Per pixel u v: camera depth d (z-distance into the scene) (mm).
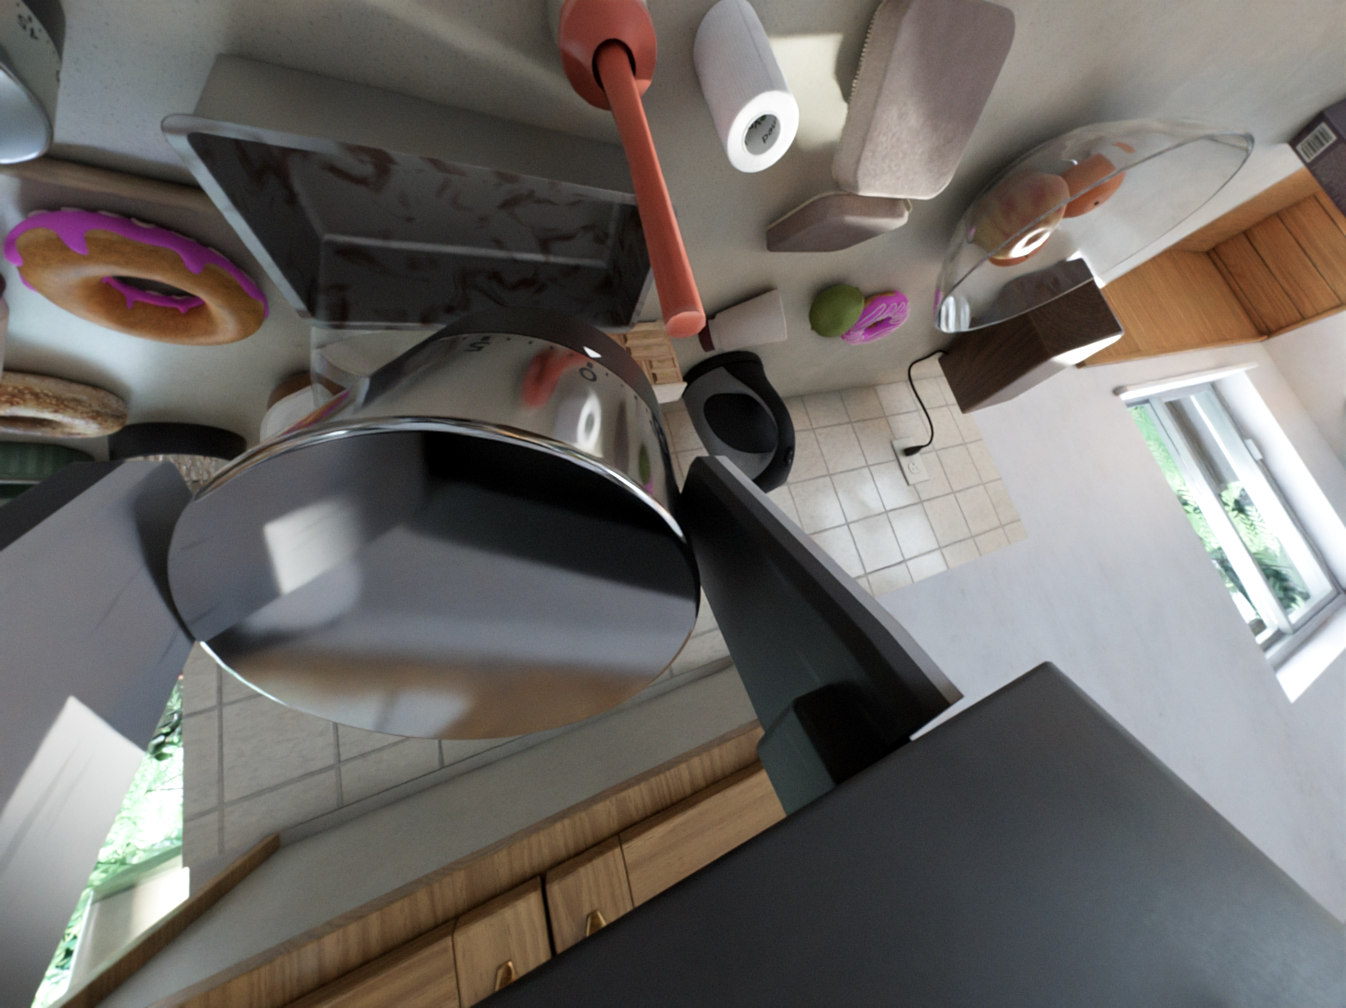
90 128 201
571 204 311
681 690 613
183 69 192
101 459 446
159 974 292
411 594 53
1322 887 942
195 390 387
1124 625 1002
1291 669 1247
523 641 62
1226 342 1627
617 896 291
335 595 51
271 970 246
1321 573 1559
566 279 358
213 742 465
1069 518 1059
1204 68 355
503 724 74
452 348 63
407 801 485
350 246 290
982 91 272
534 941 271
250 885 387
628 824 323
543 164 238
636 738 476
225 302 273
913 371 954
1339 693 1195
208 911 361
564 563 55
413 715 68
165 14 175
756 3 228
